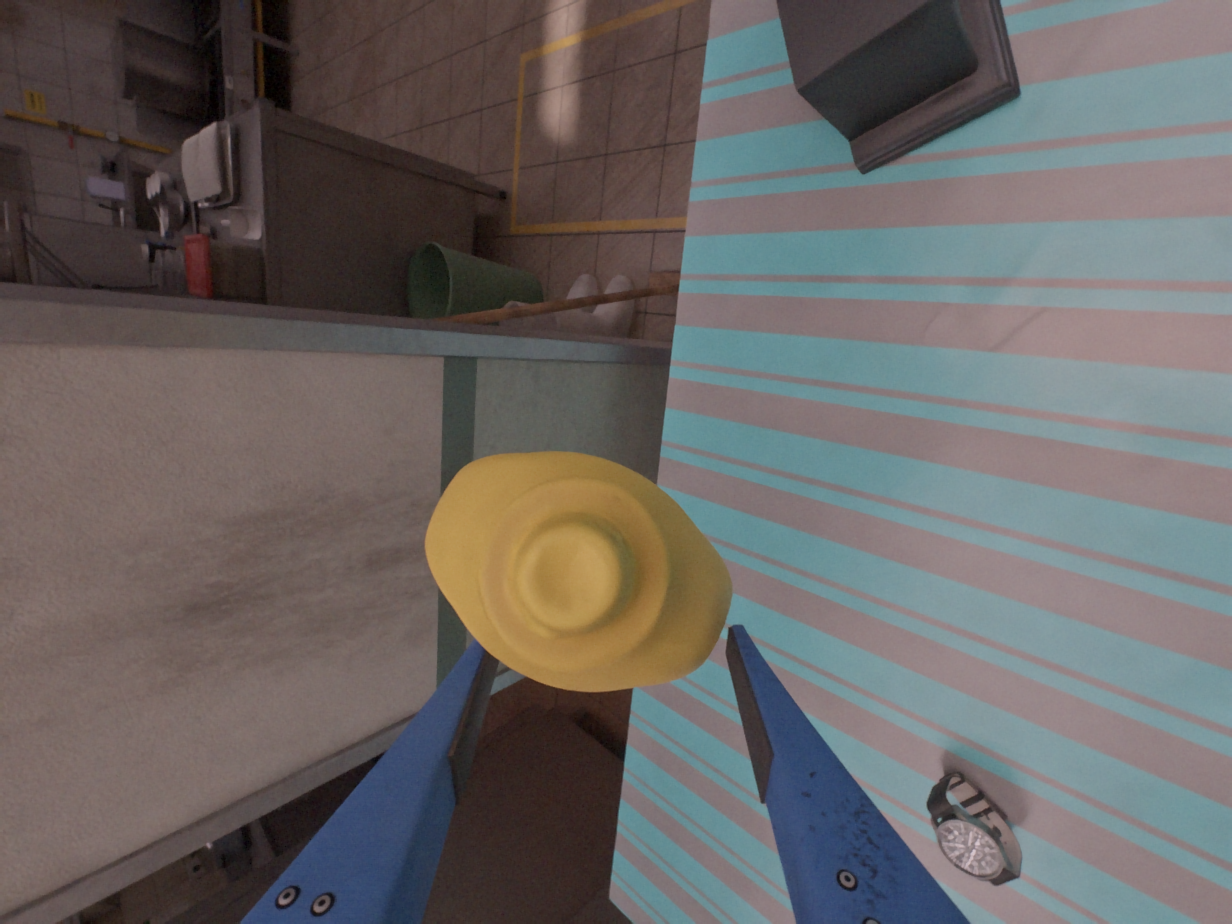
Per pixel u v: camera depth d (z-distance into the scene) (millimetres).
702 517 548
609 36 1673
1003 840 390
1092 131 321
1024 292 353
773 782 116
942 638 412
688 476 554
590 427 550
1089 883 366
